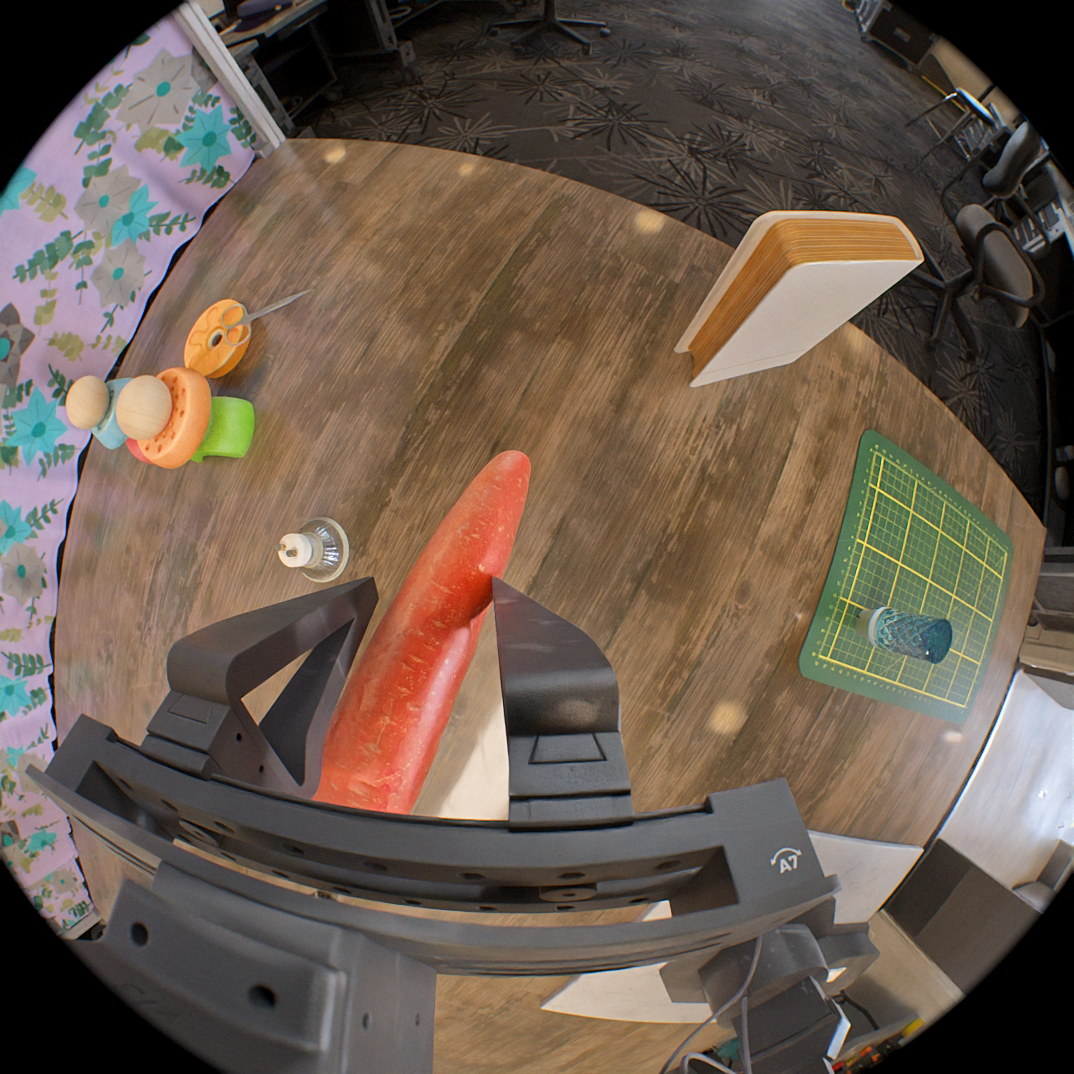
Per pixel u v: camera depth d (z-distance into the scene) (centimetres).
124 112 12.3
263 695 30.3
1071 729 102.8
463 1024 28.2
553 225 31.3
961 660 28.7
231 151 28.7
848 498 29.8
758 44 124.5
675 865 5.2
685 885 5.9
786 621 29.7
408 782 11.7
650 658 29.9
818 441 30.2
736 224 118.4
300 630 9.6
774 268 16.0
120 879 29.6
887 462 29.7
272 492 30.9
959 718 28.4
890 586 29.3
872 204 118.2
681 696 29.7
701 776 29.4
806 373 30.4
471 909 6.2
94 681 30.8
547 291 31.1
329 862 5.1
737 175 119.3
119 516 31.4
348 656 12.2
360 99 125.5
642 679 29.8
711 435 30.4
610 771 6.2
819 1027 12.8
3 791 16.4
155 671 30.7
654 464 30.4
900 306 116.1
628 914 28.9
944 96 120.4
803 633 29.6
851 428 30.1
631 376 30.7
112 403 23.6
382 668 12.2
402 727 11.8
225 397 28.8
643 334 30.8
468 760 29.8
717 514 30.2
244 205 32.5
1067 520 94.2
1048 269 70.0
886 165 119.2
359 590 13.0
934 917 74.3
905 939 77.7
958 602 29.0
